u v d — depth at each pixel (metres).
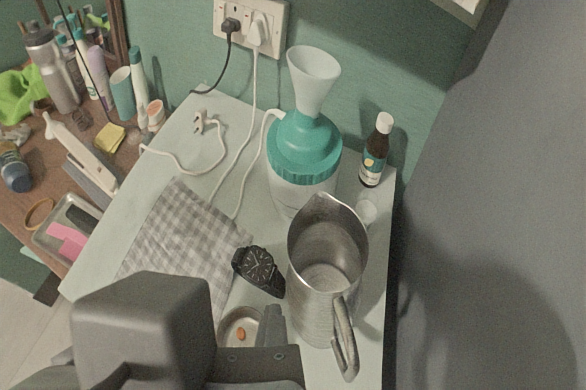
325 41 0.358
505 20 0.257
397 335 0.349
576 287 0.104
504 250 0.168
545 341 0.112
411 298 0.329
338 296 0.175
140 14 0.165
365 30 0.359
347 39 0.363
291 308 0.193
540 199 0.146
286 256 0.283
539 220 0.142
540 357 0.111
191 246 0.191
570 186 0.125
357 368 0.160
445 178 0.317
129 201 0.126
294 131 0.262
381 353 0.282
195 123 0.261
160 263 0.143
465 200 0.247
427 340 0.246
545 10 0.183
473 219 0.222
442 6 0.350
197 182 0.238
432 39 0.381
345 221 0.228
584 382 0.082
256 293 0.230
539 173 0.153
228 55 0.283
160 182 0.184
